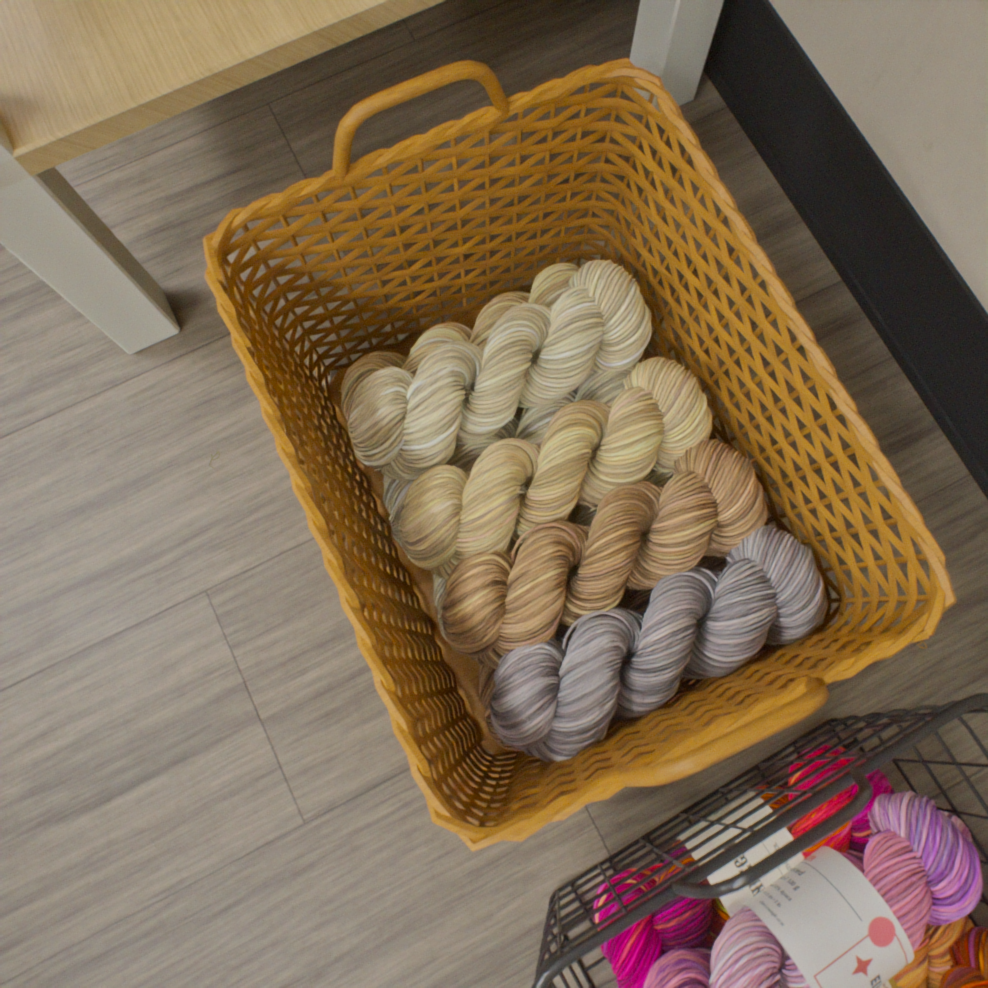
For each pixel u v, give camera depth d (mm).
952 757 464
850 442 426
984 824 554
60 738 569
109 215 662
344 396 552
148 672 579
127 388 628
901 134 526
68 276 523
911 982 473
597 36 699
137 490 609
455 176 484
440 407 499
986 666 578
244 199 664
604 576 471
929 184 524
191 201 664
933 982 484
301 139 677
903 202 547
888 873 451
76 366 632
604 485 510
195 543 600
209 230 658
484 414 514
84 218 505
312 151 674
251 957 537
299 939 540
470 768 476
